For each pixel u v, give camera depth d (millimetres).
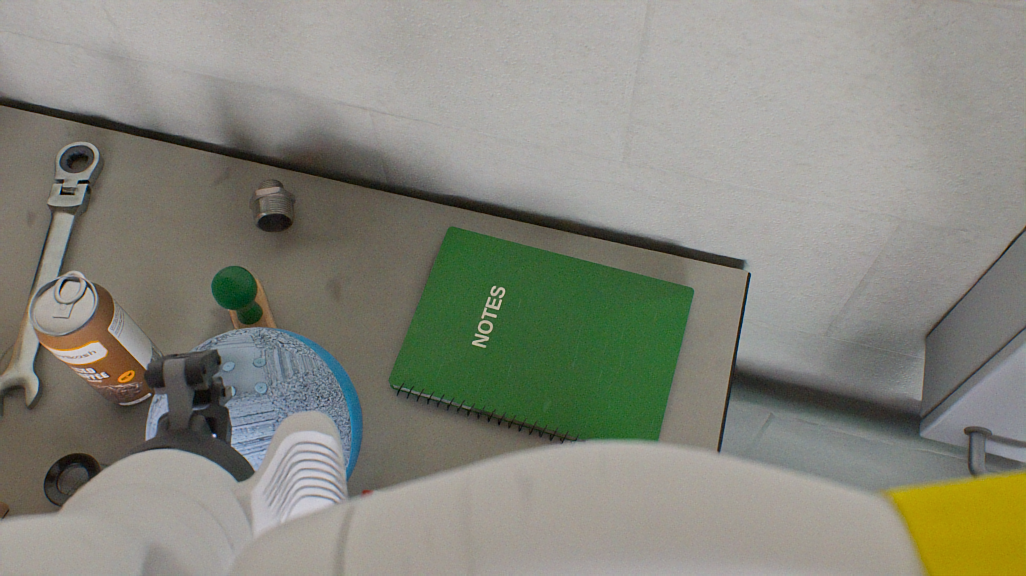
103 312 632
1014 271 650
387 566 182
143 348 689
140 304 775
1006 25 511
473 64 654
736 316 755
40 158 845
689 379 731
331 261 789
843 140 623
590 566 172
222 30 700
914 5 515
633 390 715
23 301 779
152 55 755
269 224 800
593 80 635
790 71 581
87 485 351
